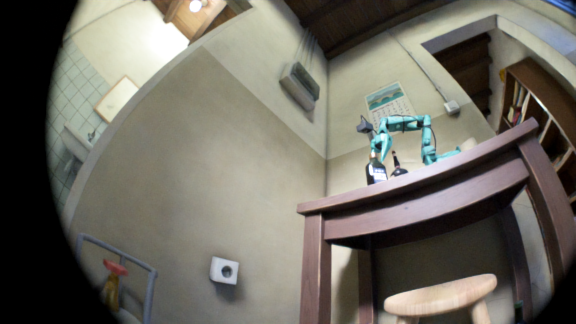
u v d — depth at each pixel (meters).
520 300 0.171
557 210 0.137
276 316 0.437
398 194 0.418
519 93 1.287
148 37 1.416
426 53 1.285
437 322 0.358
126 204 0.251
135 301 0.141
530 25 0.704
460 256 0.485
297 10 1.883
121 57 1.074
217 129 0.601
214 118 0.604
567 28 0.396
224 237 0.462
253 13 1.101
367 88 1.455
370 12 1.879
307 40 1.826
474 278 0.279
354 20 1.969
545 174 0.191
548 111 0.804
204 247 0.391
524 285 0.212
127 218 0.239
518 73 1.160
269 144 0.823
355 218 0.444
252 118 0.785
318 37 2.149
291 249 0.669
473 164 0.328
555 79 0.804
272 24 1.301
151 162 0.354
